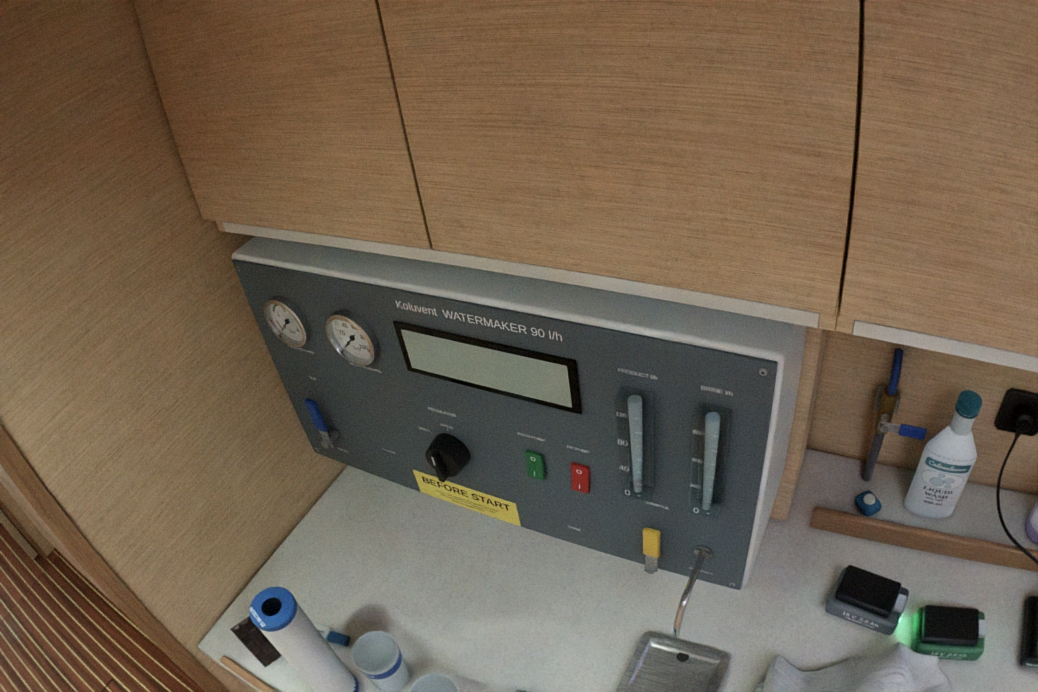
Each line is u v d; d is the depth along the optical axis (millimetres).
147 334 836
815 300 536
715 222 540
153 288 833
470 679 897
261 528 1090
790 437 928
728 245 547
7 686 1728
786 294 547
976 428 953
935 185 429
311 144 697
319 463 1206
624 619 946
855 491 1054
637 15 464
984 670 738
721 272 565
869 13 383
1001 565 862
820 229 498
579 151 560
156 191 807
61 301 705
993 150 390
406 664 926
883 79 405
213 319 939
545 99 544
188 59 706
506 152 594
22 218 634
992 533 918
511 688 879
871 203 464
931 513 967
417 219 692
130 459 833
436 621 983
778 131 468
